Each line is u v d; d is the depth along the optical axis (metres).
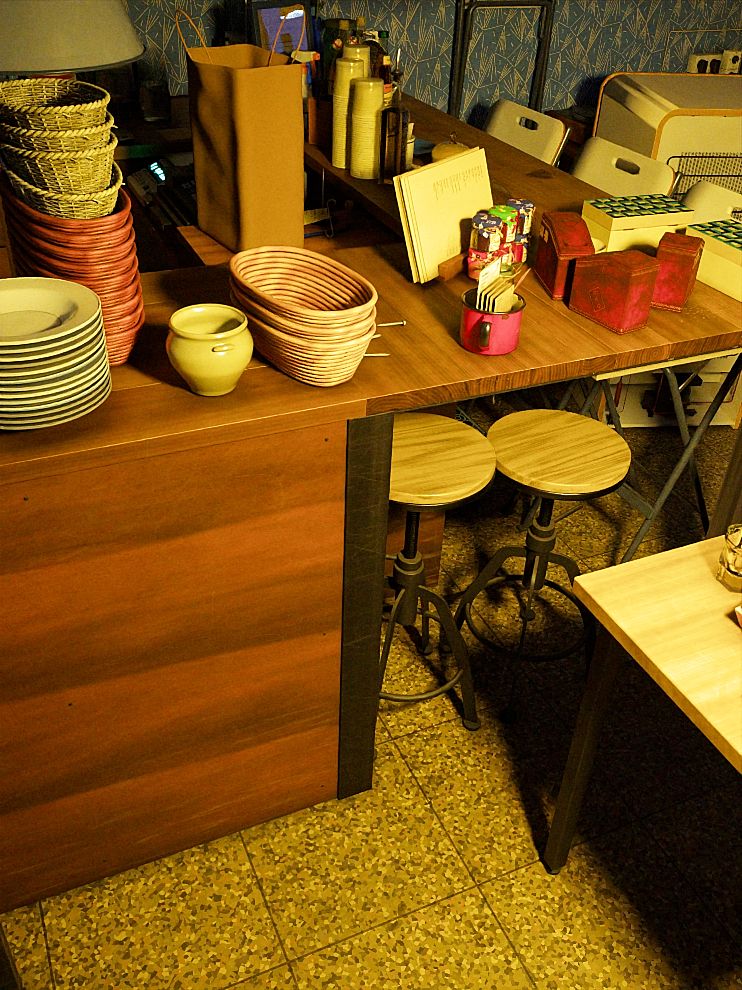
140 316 1.496
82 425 1.343
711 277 1.878
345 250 1.972
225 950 1.717
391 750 2.115
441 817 1.973
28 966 1.678
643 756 2.131
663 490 2.414
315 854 1.889
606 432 2.030
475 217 1.806
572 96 3.689
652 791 2.051
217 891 1.813
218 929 1.750
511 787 2.045
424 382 1.495
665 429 3.370
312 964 1.702
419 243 1.791
